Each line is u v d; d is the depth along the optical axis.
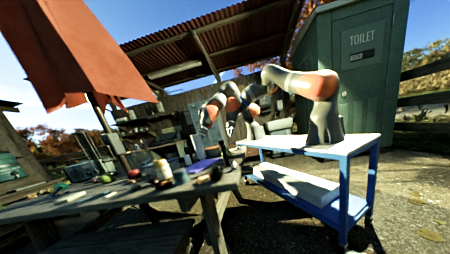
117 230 0.865
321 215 0.883
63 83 0.675
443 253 0.716
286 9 1.866
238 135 3.288
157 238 0.715
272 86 1.015
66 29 0.670
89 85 0.668
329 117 0.762
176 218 1.541
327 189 0.978
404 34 1.587
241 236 1.103
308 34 1.861
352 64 1.711
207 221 0.692
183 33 1.909
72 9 0.691
